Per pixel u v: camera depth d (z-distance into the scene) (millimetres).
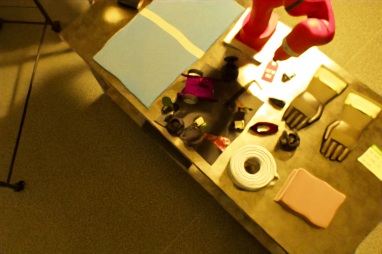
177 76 1553
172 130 1453
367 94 1421
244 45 1532
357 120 1379
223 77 1497
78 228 2336
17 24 2821
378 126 1383
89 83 2595
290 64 1499
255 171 1408
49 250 2327
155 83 1561
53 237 2345
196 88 1481
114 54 1627
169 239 2236
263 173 1349
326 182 1359
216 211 2239
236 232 2190
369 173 1345
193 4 1633
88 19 1700
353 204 1325
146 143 2417
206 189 2086
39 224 2381
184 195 2292
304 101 1428
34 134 2555
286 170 1391
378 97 1412
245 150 1379
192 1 1639
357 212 1316
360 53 2363
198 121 1473
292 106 1435
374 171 1342
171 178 2332
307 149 1400
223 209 2236
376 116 1382
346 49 2384
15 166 2513
